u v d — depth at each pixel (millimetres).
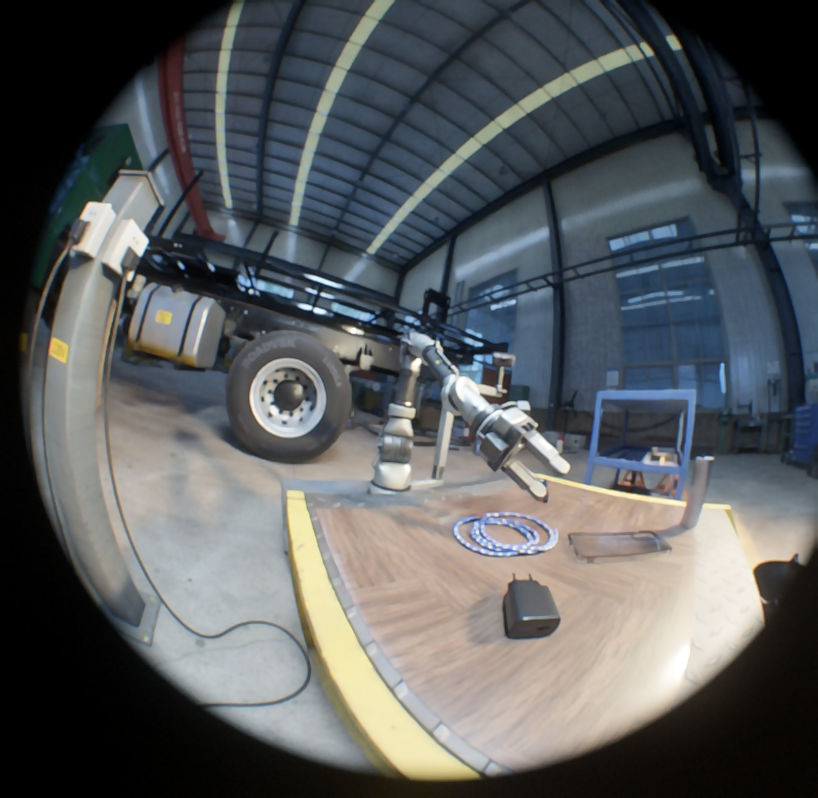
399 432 644
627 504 362
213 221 11877
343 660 59
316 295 2006
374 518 294
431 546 244
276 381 1671
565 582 161
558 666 53
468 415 398
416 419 5781
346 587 140
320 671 145
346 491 709
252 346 1381
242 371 1322
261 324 2014
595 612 102
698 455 2452
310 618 89
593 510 359
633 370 5787
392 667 62
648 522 258
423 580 174
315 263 17948
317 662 169
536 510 381
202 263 1236
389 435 638
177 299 1064
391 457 613
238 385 1298
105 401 105
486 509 383
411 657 74
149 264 1055
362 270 20558
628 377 5889
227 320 1684
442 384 469
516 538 275
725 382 3192
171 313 1030
